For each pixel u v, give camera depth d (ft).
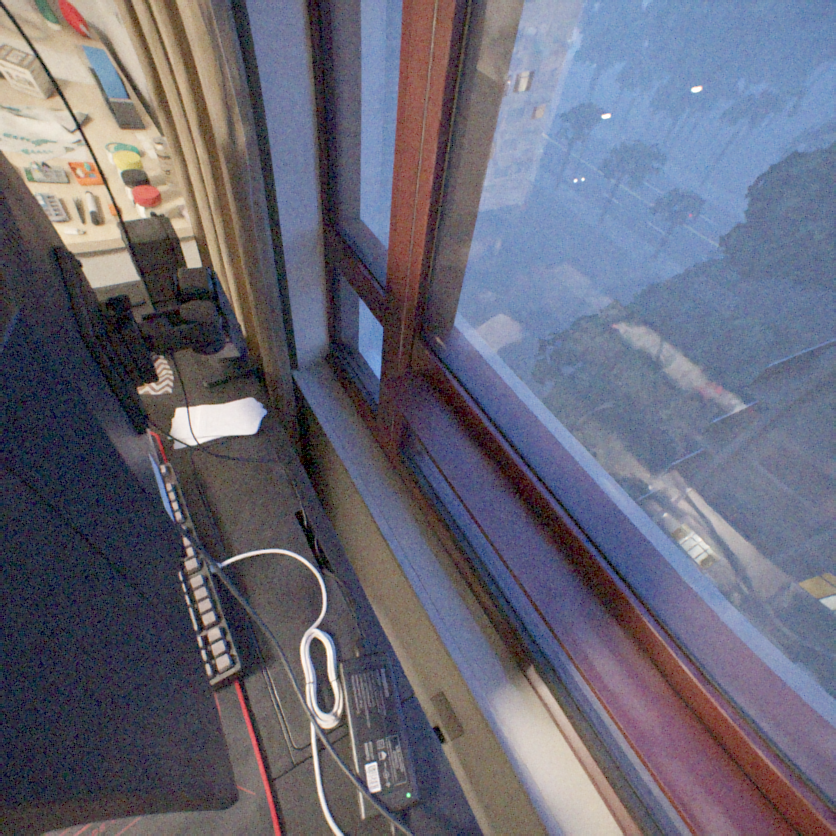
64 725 0.620
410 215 2.023
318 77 2.417
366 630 2.314
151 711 0.920
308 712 1.977
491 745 2.769
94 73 5.084
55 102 5.208
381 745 1.946
